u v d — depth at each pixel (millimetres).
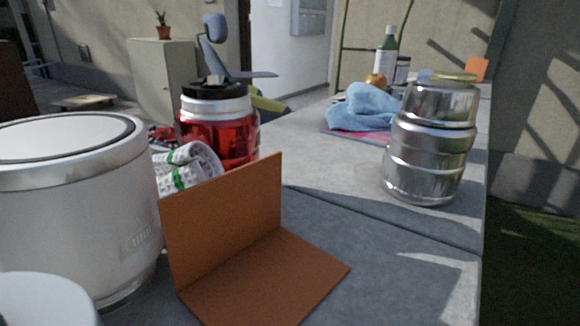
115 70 3896
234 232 257
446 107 307
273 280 244
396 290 244
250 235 275
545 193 1815
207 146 294
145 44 2770
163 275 250
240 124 300
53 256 168
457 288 248
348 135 566
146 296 230
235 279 243
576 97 1590
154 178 216
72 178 157
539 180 1807
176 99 2917
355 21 2056
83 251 175
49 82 4781
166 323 211
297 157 477
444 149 319
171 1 2914
